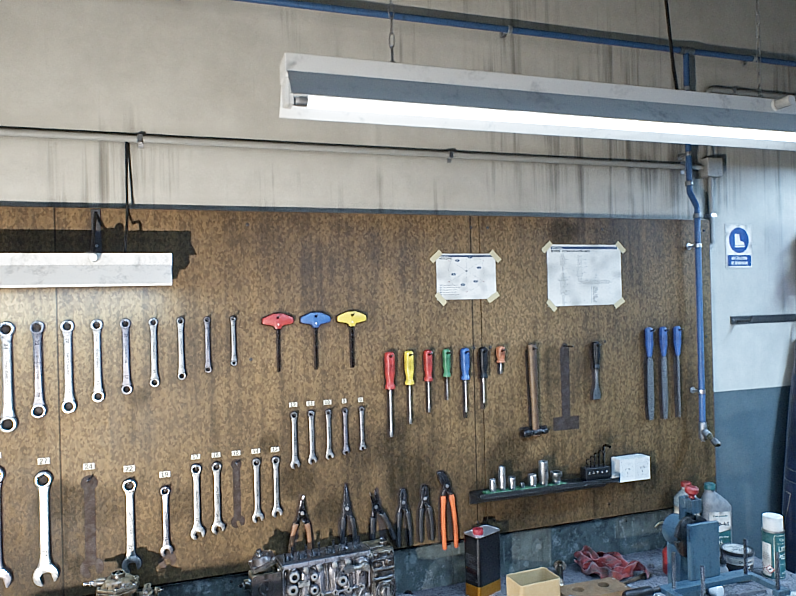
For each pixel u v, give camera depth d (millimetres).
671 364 2388
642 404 2347
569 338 2254
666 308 2384
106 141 1830
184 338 1858
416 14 2125
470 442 2134
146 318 1827
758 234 2568
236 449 1900
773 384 2585
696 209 2367
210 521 1876
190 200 1900
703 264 2439
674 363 2392
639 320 2346
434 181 2140
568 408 2250
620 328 2320
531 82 1213
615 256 2315
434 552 2110
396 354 2057
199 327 1871
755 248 2563
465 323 2132
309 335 1971
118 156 1840
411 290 2075
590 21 2334
